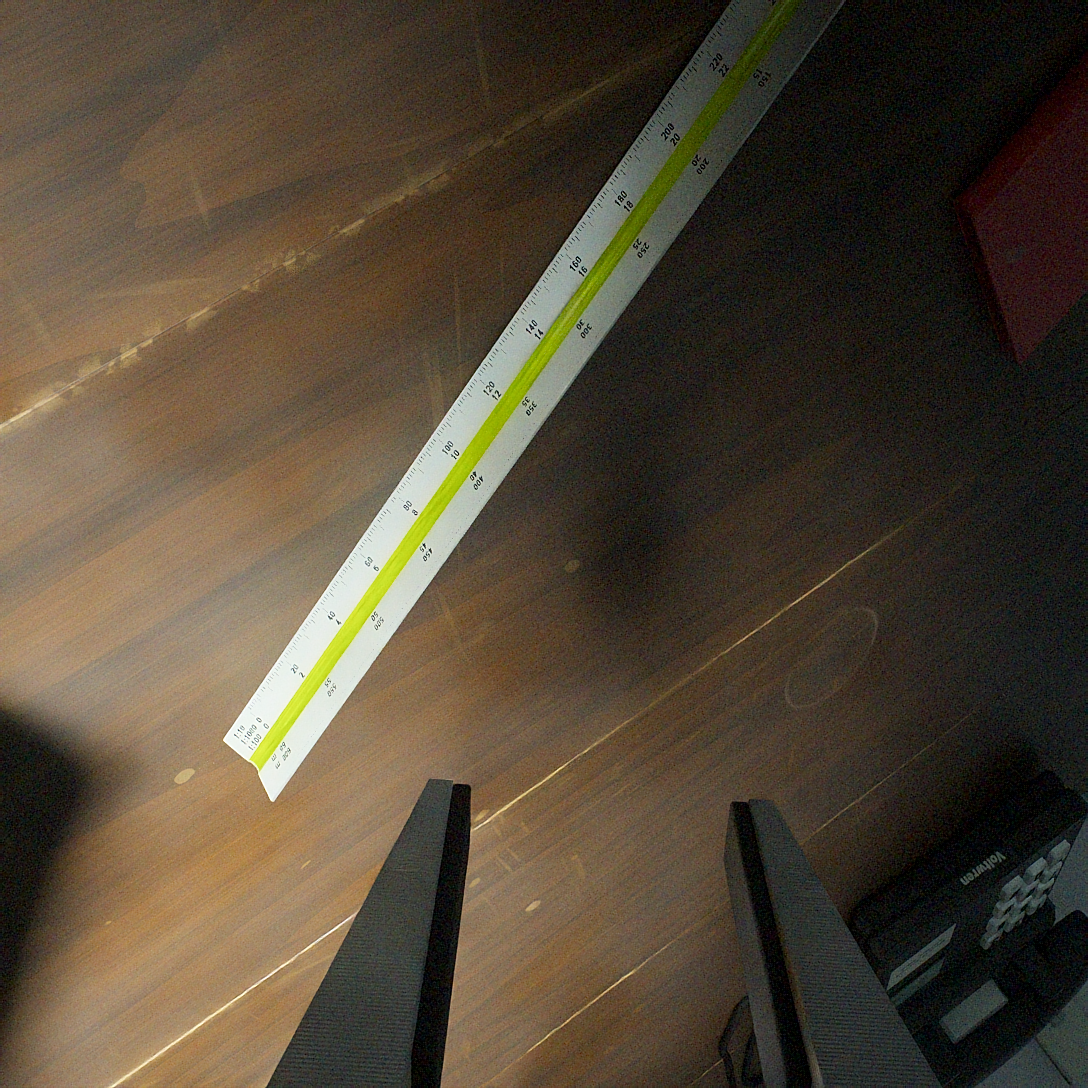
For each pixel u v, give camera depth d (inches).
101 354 9.58
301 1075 2.98
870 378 16.01
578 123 10.82
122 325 9.53
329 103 9.37
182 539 11.17
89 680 11.58
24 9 7.80
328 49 9.11
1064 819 30.54
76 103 8.33
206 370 10.21
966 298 16.13
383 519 12.35
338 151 9.67
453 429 12.07
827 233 13.70
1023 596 23.81
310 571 12.36
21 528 10.14
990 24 13.09
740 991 29.18
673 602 16.66
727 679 18.95
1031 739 29.93
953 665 23.97
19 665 11.00
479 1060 22.71
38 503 10.08
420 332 11.26
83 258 9.02
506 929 19.96
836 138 12.83
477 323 11.59
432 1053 3.18
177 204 9.18
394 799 15.76
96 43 8.17
